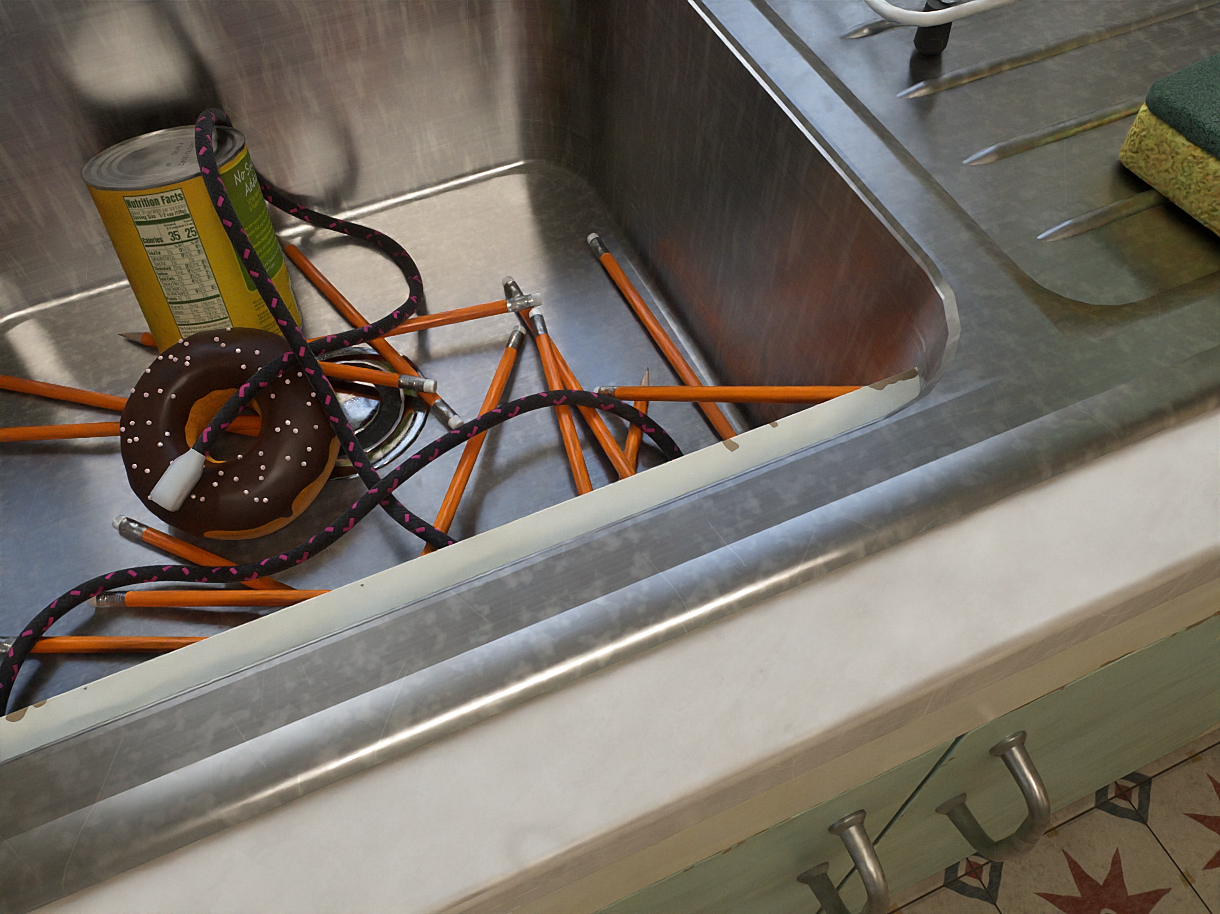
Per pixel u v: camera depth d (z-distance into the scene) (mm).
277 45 522
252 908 231
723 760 249
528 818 242
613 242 595
